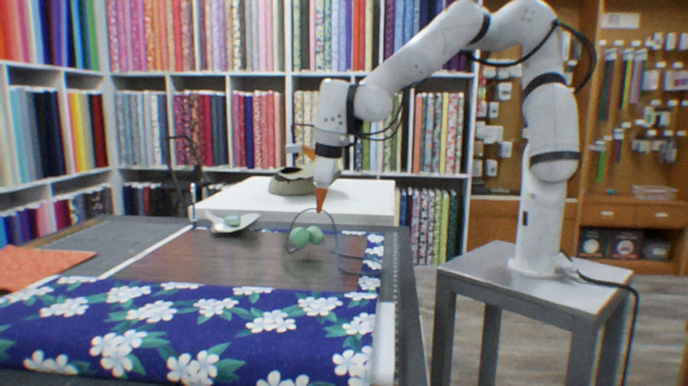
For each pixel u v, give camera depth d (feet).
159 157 11.072
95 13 10.340
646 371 6.897
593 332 2.614
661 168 11.571
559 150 2.773
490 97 11.633
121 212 11.399
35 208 8.703
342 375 1.594
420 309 9.086
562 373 6.862
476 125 11.104
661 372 6.865
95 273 2.845
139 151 11.078
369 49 10.068
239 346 1.693
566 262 3.187
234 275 2.845
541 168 2.839
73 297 2.084
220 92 10.671
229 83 10.490
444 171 10.427
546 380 6.681
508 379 6.708
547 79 2.809
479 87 10.128
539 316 2.846
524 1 2.784
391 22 9.801
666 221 10.749
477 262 3.464
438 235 10.719
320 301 2.111
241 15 10.097
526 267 3.224
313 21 9.977
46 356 1.699
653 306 9.271
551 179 2.839
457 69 9.919
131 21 10.386
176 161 11.111
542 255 3.153
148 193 11.274
